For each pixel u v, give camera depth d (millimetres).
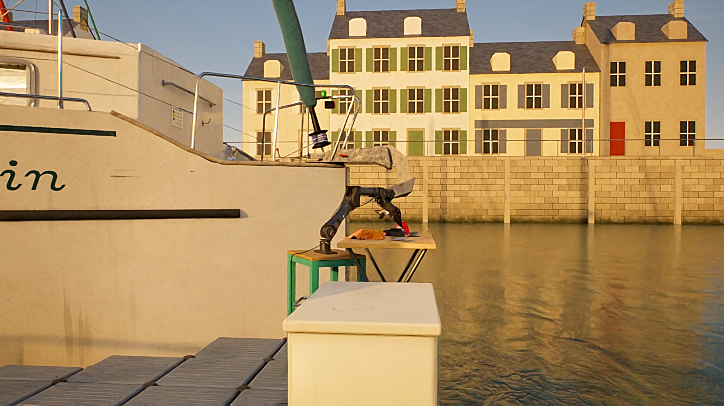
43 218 3381
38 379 2936
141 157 3635
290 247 4272
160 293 3769
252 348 3536
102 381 2904
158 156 3685
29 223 3368
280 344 3662
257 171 4063
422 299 2201
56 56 3713
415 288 2472
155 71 4116
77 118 3441
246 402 2603
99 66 3812
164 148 3699
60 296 3478
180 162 3760
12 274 3350
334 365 1809
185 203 3801
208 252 3916
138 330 3717
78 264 3511
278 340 3744
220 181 3915
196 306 3906
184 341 3880
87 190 3500
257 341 3716
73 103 3754
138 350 3724
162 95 4232
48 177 3394
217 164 3892
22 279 3376
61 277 3472
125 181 3600
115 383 2890
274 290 4222
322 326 1800
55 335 3483
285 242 4242
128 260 3649
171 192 3747
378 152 4407
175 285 3815
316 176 4377
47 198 3401
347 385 1805
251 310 4133
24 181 3338
